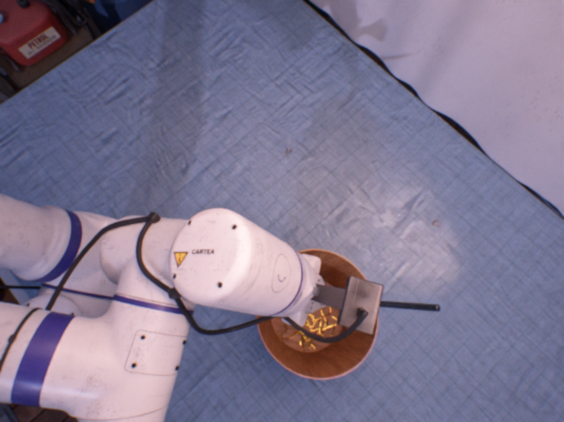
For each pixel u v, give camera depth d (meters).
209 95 1.238
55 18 1.623
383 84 1.247
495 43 0.915
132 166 1.167
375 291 0.484
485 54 0.954
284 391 0.987
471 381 0.993
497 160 1.155
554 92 0.876
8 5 1.534
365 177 1.155
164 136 1.196
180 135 1.197
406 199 1.134
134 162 1.171
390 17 1.118
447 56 1.034
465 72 1.032
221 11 1.333
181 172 1.161
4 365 0.374
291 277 0.430
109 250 0.469
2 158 1.176
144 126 1.206
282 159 1.173
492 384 0.990
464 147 1.182
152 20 1.323
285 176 1.157
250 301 0.384
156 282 0.416
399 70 1.222
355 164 1.167
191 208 1.128
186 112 1.220
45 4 1.585
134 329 0.415
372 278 1.068
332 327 1.016
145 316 0.420
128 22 1.320
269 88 1.245
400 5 1.055
